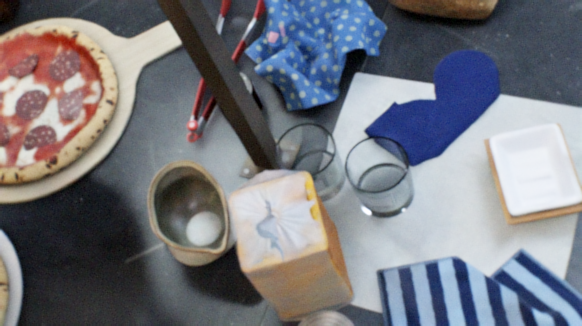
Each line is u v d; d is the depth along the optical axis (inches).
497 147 45.59
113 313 48.34
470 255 44.98
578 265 43.51
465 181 47.02
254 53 53.22
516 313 42.47
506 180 44.51
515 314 42.51
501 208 45.80
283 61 50.32
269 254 39.81
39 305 49.71
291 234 39.69
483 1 50.36
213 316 46.82
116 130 53.94
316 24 54.21
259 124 46.79
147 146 53.23
